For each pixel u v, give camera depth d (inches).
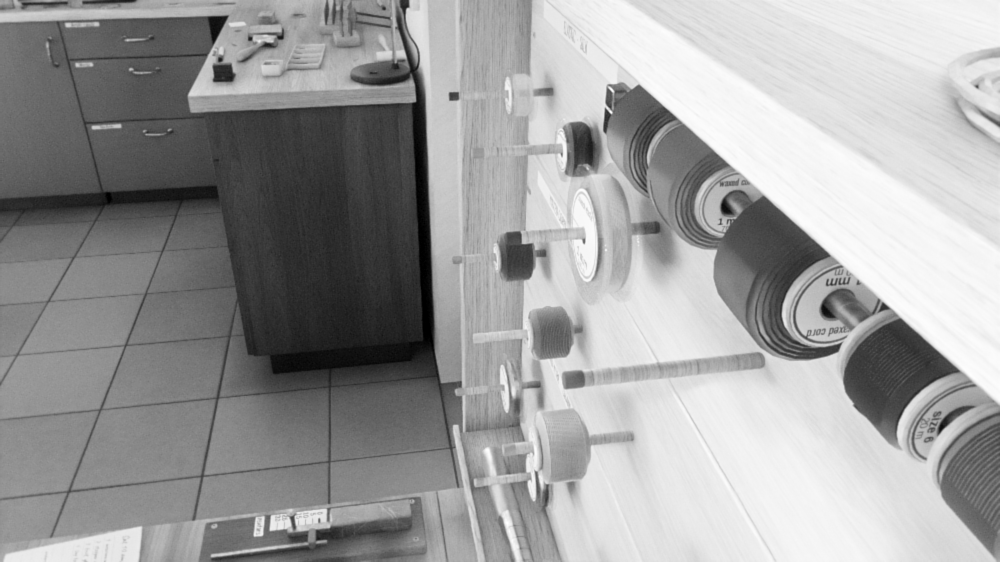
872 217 4.57
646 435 19.22
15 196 133.47
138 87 128.25
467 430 36.76
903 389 6.77
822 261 8.21
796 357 8.96
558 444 19.12
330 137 83.79
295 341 95.49
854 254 4.77
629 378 12.64
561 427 19.33
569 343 23.68
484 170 30.44
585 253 17.03
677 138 10.95
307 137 83.36
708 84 6.56
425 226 100.61
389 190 87.93
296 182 85.60
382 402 93.24
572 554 28.30
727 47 6.83
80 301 111.88
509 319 34.08
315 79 83.54
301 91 80.14
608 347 21.79
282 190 85.77
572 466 19.22
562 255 26.15
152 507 78.93
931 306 4.15
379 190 87.72
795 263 8.27
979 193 4.22
